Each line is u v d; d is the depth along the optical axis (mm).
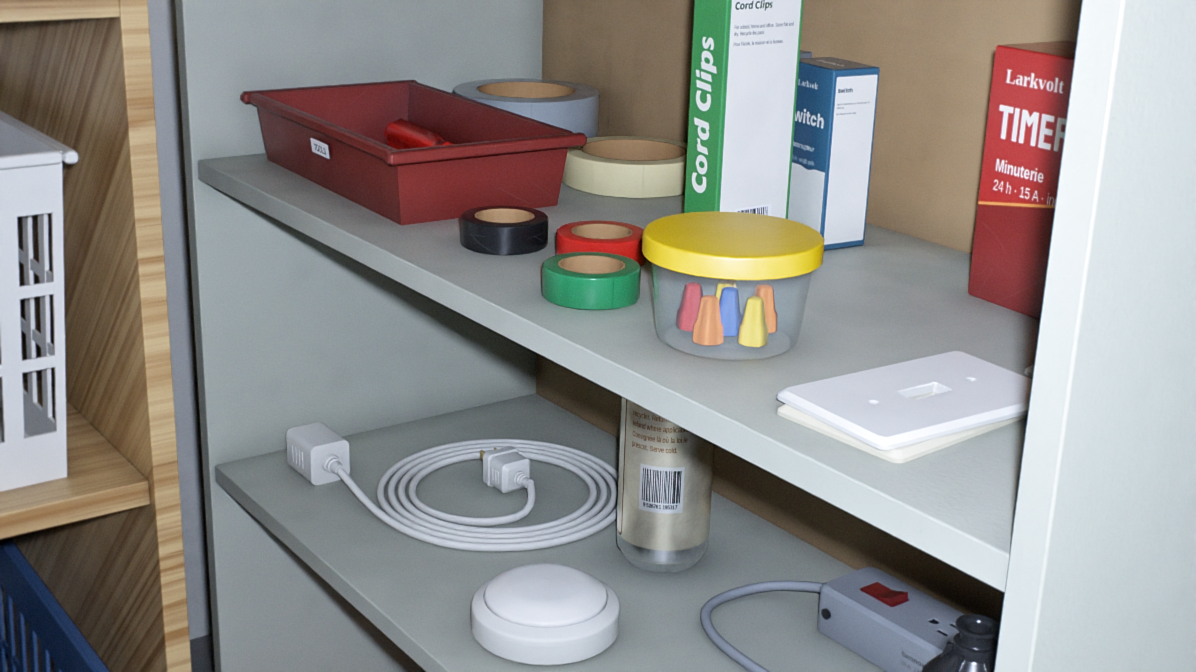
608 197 1035
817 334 760
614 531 1099
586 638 917
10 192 938
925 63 926
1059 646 531
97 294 1049
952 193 926
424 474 1177
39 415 1051
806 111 907
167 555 1035
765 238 723
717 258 691
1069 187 477
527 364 1353
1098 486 517
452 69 1222
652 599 1002
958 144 915
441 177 948
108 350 1050
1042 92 769
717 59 849
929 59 923
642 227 958
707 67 858
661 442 999
